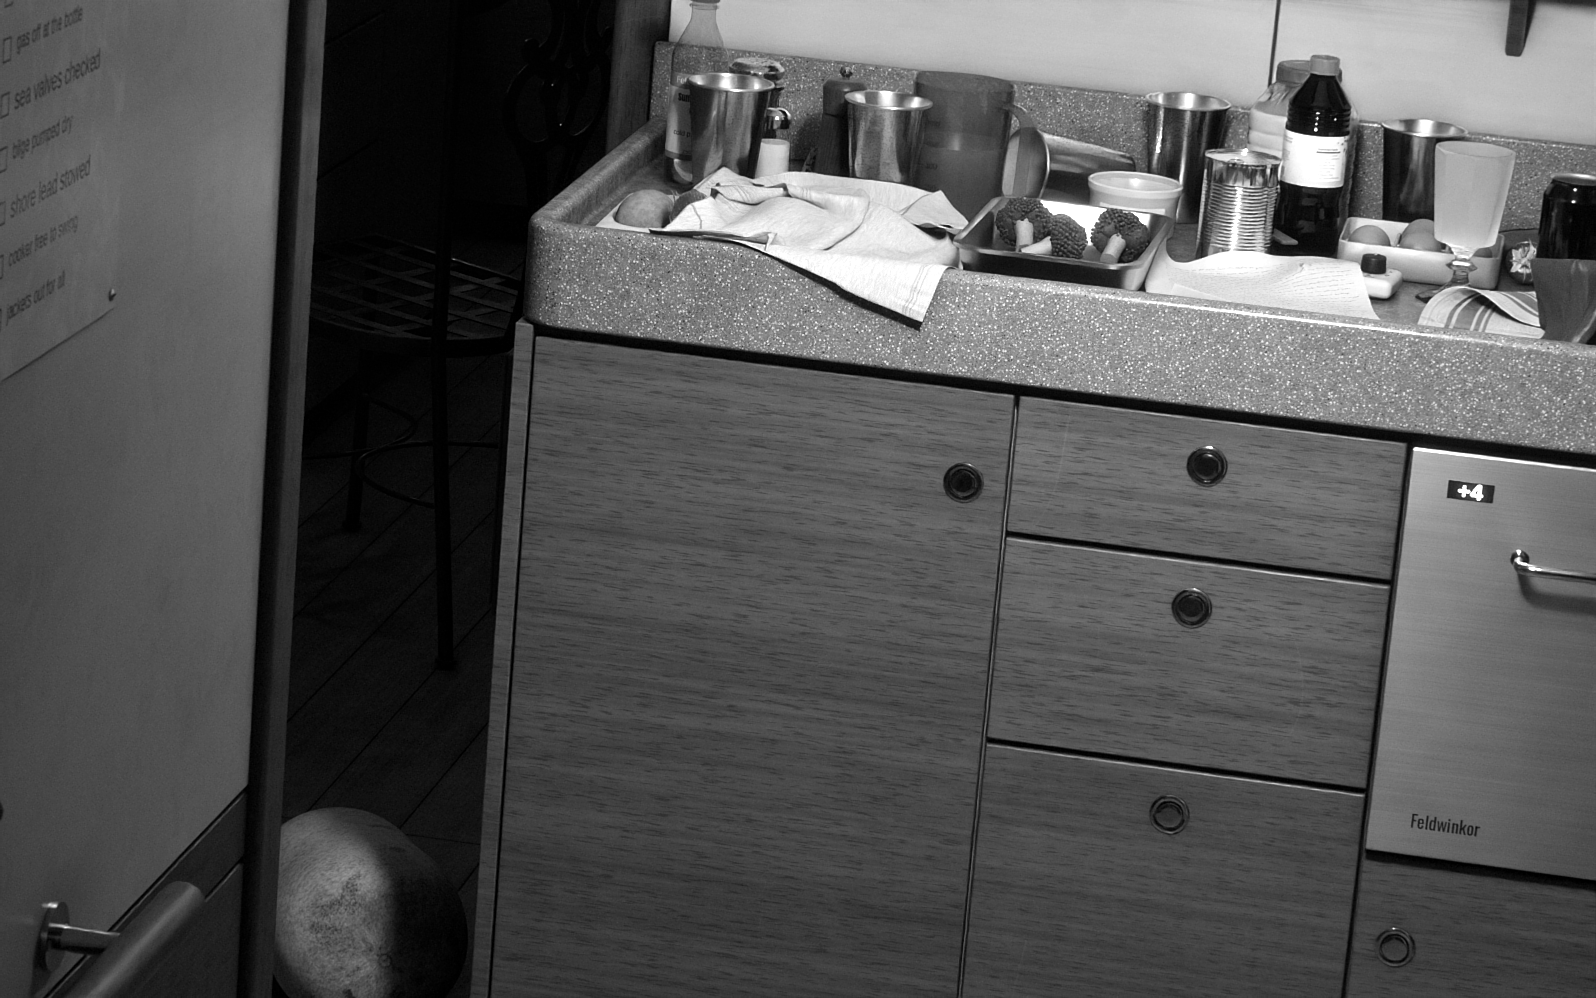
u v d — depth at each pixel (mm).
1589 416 4271
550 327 4469
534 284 4439
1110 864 4478
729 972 4578
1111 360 4340
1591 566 4308
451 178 6049
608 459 4470
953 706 4468
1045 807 4476
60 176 2328
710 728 4519
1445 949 4438
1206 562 4390
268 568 2801
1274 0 4827
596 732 4541
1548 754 4360
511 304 6394
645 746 4536
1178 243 4701
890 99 4702
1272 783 4429
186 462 2618
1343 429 4352
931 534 4430
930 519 4426
